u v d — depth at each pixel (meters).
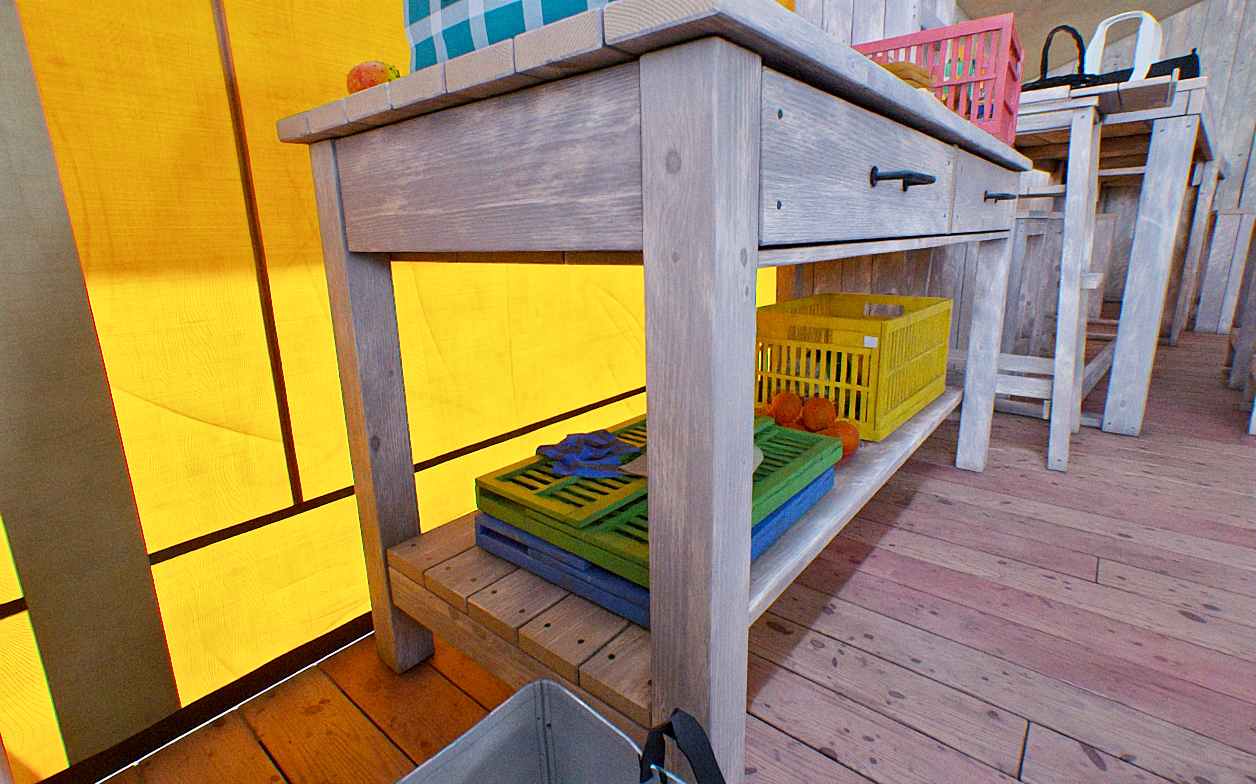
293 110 0.863
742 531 0.534
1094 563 1.229
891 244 0.775
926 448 1.892
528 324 1.267
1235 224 3.520
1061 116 1.861
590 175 0.510
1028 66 5.016
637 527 0.812
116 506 0.762
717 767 0.464
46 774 0.750
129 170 0.732
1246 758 0.786
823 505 1.020
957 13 3.589
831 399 1.237
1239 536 1.325
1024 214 2.176
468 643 0.803
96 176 0.710
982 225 1.236
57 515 0.721
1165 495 1.528
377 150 0.718
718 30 0.407
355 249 0.799
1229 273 3.573
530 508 0.820
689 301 0.463
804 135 0.532
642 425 1.177
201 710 0.870
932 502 1.519
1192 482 1.599
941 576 1.197
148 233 0.753
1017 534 1.351
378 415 0.880
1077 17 4.267
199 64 0.772
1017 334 2.573
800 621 1.071
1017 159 1.359
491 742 0.469
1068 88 1.517
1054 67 5.215
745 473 0.524
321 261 0.921
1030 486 1.595
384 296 0.864
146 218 0.750
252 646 0.918
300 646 0.973
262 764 0.807
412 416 1.079
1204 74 4.668
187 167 0.775
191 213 0.785
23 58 0.654
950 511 1.469
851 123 0.614
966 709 0.867
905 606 1.105
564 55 0.459
